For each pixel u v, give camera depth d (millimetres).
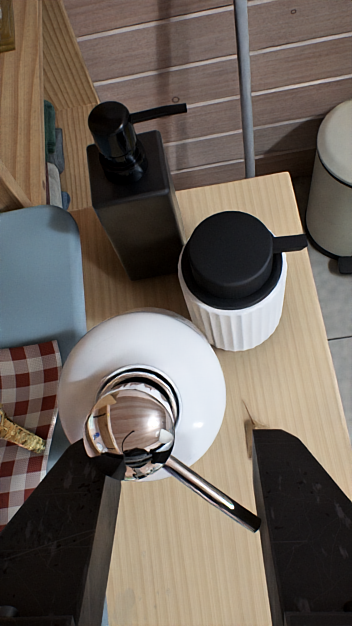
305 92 1260
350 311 1415
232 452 445
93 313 508
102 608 157
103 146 355
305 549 143
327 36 1122
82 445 186
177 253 470
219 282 355
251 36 1096
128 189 388
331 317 1417
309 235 1482
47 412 391
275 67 1180
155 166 392
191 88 1211
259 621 400
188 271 385
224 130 1353
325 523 150
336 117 1186
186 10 1025
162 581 419
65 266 433
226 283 354
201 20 1049
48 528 155
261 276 358
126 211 398
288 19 1068
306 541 145
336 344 1390
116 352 224
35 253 441
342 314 1416
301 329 473
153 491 444
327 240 1410
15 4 784
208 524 428
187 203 535
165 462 162
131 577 423
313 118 1348
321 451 435
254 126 1351
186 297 393
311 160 1507
